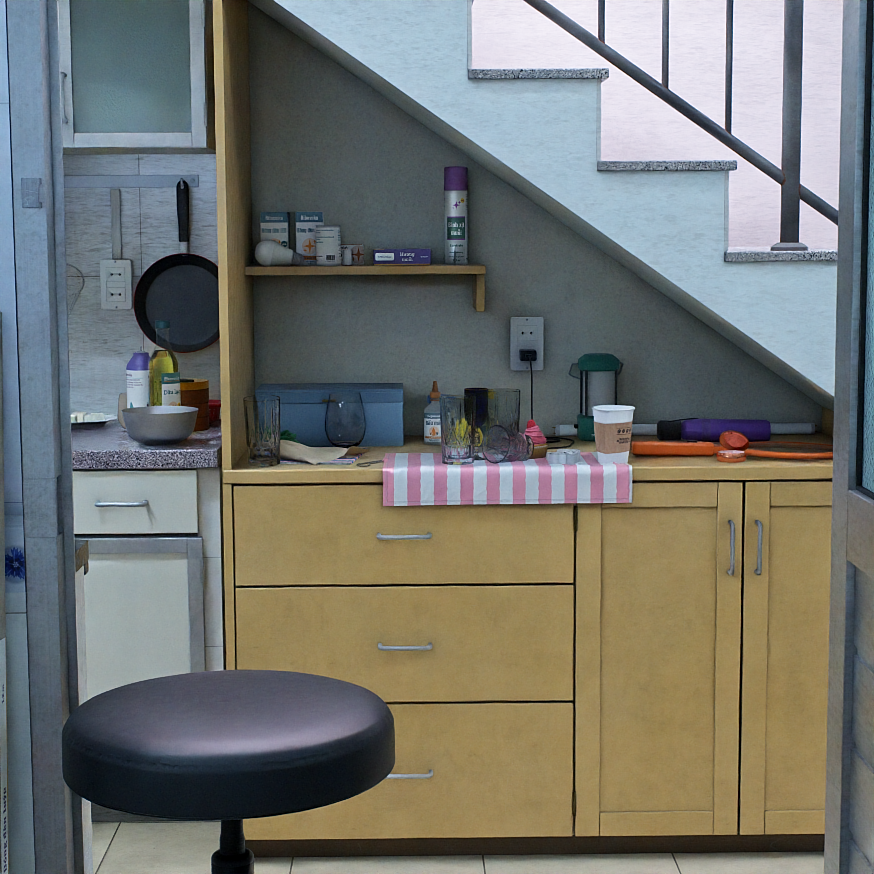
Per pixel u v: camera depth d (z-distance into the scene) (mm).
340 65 3994
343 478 3547
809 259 3508
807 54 4327
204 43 3963
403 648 3559
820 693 3624
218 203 3479
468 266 3869
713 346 4105
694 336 4101
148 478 3804
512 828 3644
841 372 1917
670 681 3617
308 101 4023
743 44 4321
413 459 3682
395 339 4092
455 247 3980
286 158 4038
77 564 2608
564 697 3612
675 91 4333
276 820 3634
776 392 4120
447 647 3596
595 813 3643
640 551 3583
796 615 3604
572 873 3593
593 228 3564
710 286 3524
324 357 4094
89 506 3810
